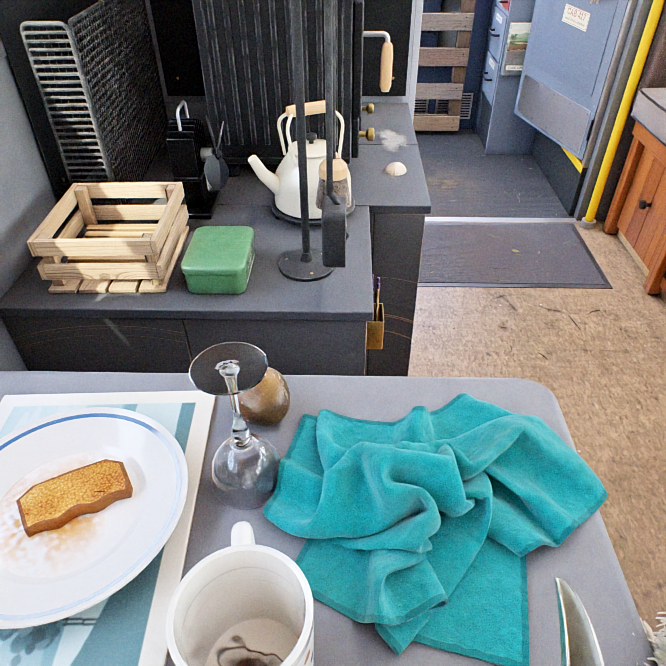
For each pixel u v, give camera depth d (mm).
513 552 439
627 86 1981
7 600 397
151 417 546
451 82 2972
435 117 3047
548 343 1775
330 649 388
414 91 1653
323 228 819
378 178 1268
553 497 474
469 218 2396
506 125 2821
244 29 1069
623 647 388
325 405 563
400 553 411
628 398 1591
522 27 2524
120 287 933
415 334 1813
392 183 1248
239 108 1165
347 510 438
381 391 577
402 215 1186
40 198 1044
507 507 461
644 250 2025
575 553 440
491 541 446
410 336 1399
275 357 970
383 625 388
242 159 1241
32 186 1017
